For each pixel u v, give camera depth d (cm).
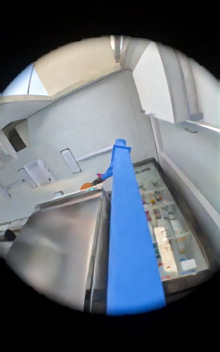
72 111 166.6
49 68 127.8
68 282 47.3
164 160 162.2
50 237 74.5
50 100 135.4
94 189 102.2
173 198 99.3
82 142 192.8
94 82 143.0
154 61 54.8
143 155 203.1
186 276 53.1
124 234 30.9
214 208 78.1
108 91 153.5
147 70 70.5
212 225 74.9
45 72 130.1
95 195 96.5
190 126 79.6
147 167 169.0
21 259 65.3
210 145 64.3
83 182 231.0
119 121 176.2
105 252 72.0
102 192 102.0
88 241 63.0
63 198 108.2
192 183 104.2
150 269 24.2
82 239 65.3
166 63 48.3
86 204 90.8
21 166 214.9
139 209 39.5
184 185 113.0
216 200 73.3
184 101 56.8
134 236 30.8
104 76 133.6
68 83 141.0
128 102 162.0
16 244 78.5
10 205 268.5
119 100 160.4
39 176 213.6
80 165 214.1
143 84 92.3
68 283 46.9
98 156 205.2
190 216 79.0
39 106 138.7
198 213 95.8
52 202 109.3
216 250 73.7
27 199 256.4
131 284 21.2
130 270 23.6
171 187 108.4
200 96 49.7
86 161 210.1
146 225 34.4
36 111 156.0
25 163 211.6
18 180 231.9
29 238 79.9
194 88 50.6
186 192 112.8
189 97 52.9
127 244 28.6
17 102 86.6
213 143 60.9
